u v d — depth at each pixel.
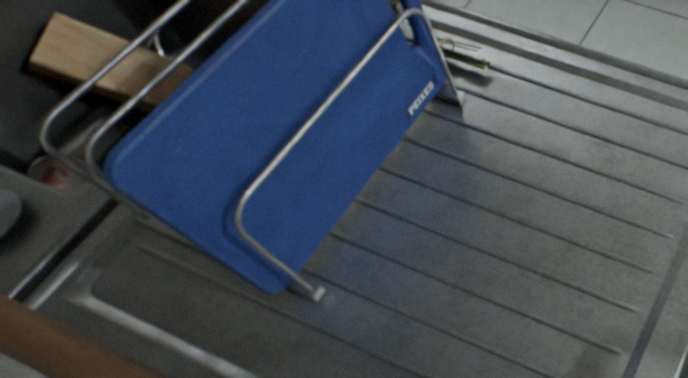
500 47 0.871
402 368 0.639
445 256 0.706
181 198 0.512
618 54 2.043
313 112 0.617
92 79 0.607
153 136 0.472
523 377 0.637
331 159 0.664
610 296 0.683
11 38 0.969
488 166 0.767
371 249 0.706
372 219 0.729
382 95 0.708
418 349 0.650
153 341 0.646
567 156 0.779
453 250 0.710
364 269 0.696
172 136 0.486
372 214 0.733
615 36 2.085
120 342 0.645
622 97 0.829
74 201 0.731
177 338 0.653
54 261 0.694
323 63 0.608
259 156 0.573
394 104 0.734
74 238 0.706
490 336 0.658
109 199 0.729
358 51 0.647
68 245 0.702
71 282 0.679
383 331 0.660
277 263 0.606
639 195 0.751
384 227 0.724
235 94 0.527
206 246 0.551
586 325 0.666
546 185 0.757
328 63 0.614
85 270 0.686
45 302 0.667
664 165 0.774
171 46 1.192
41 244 0.702
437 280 0.691
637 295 0.684
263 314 0.668
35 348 0.322
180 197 0.511
